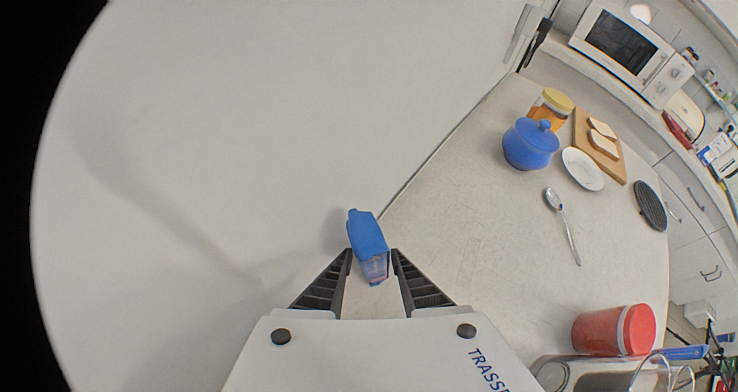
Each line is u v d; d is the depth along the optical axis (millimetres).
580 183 344
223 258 80
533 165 312
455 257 269
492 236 289
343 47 75
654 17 386
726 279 600
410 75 141
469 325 64
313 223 148
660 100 489
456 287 253
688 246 725
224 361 102
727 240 507
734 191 612
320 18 54
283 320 58
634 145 630
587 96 611
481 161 344
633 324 162
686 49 385
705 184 470
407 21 93
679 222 662
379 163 193
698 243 665
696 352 152
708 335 501
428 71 159
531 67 641
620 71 519
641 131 569
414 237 271
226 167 62
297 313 75
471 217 296
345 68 86
